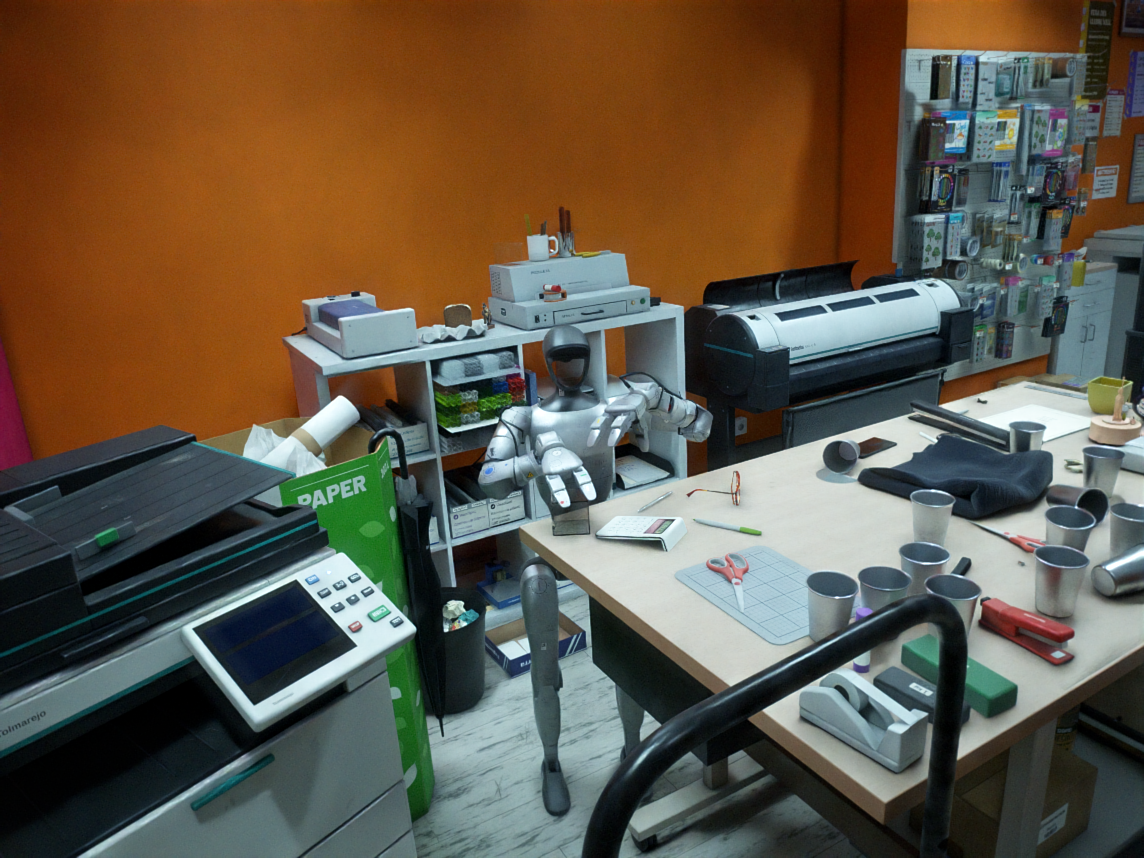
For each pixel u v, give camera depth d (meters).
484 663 2.798
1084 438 2.125
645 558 1.644
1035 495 1.744
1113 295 5.221
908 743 1.030
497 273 3.193
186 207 2.924
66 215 2.749
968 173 4.170
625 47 3.622
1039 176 4.330
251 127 2.966
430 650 2.293
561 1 3.428
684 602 1.474
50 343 2.814
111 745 1.331
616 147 3.718
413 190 3.312
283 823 1.361
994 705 1.120
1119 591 1.373
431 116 3.277
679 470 3.537
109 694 1.193
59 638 1.137
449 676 2.669
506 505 3.181
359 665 1.302
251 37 2.897
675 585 1.534
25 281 2.735
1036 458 1.804
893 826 1.787
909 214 4.139
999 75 4.071
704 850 2.128
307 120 3.054
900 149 4.015
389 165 3.242
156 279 2.931
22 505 1.438
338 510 1.944
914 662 1.230
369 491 1.995
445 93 3.283
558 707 2.269
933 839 0.965
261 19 2.899
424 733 2.328
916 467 1.985
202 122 2.885
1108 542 1.582
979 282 4.488
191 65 2.826
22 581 1.090
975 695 1.135
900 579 1.330
